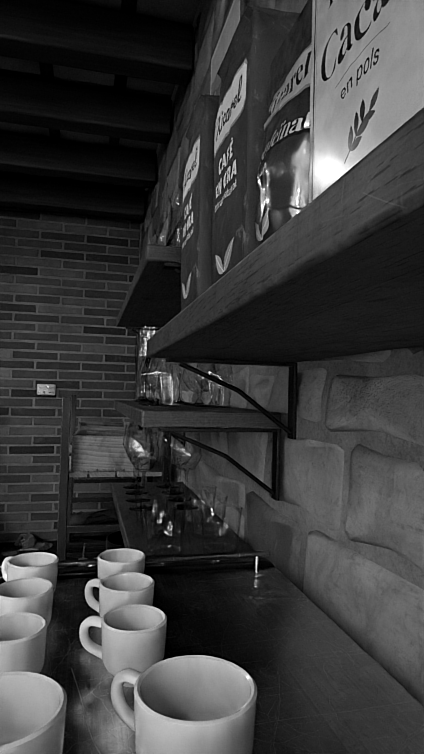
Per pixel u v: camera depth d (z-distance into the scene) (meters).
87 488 3.558
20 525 3.449
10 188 3.167
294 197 0.358
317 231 0.202
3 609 0.527
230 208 0.516
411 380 0.549
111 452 1.938
